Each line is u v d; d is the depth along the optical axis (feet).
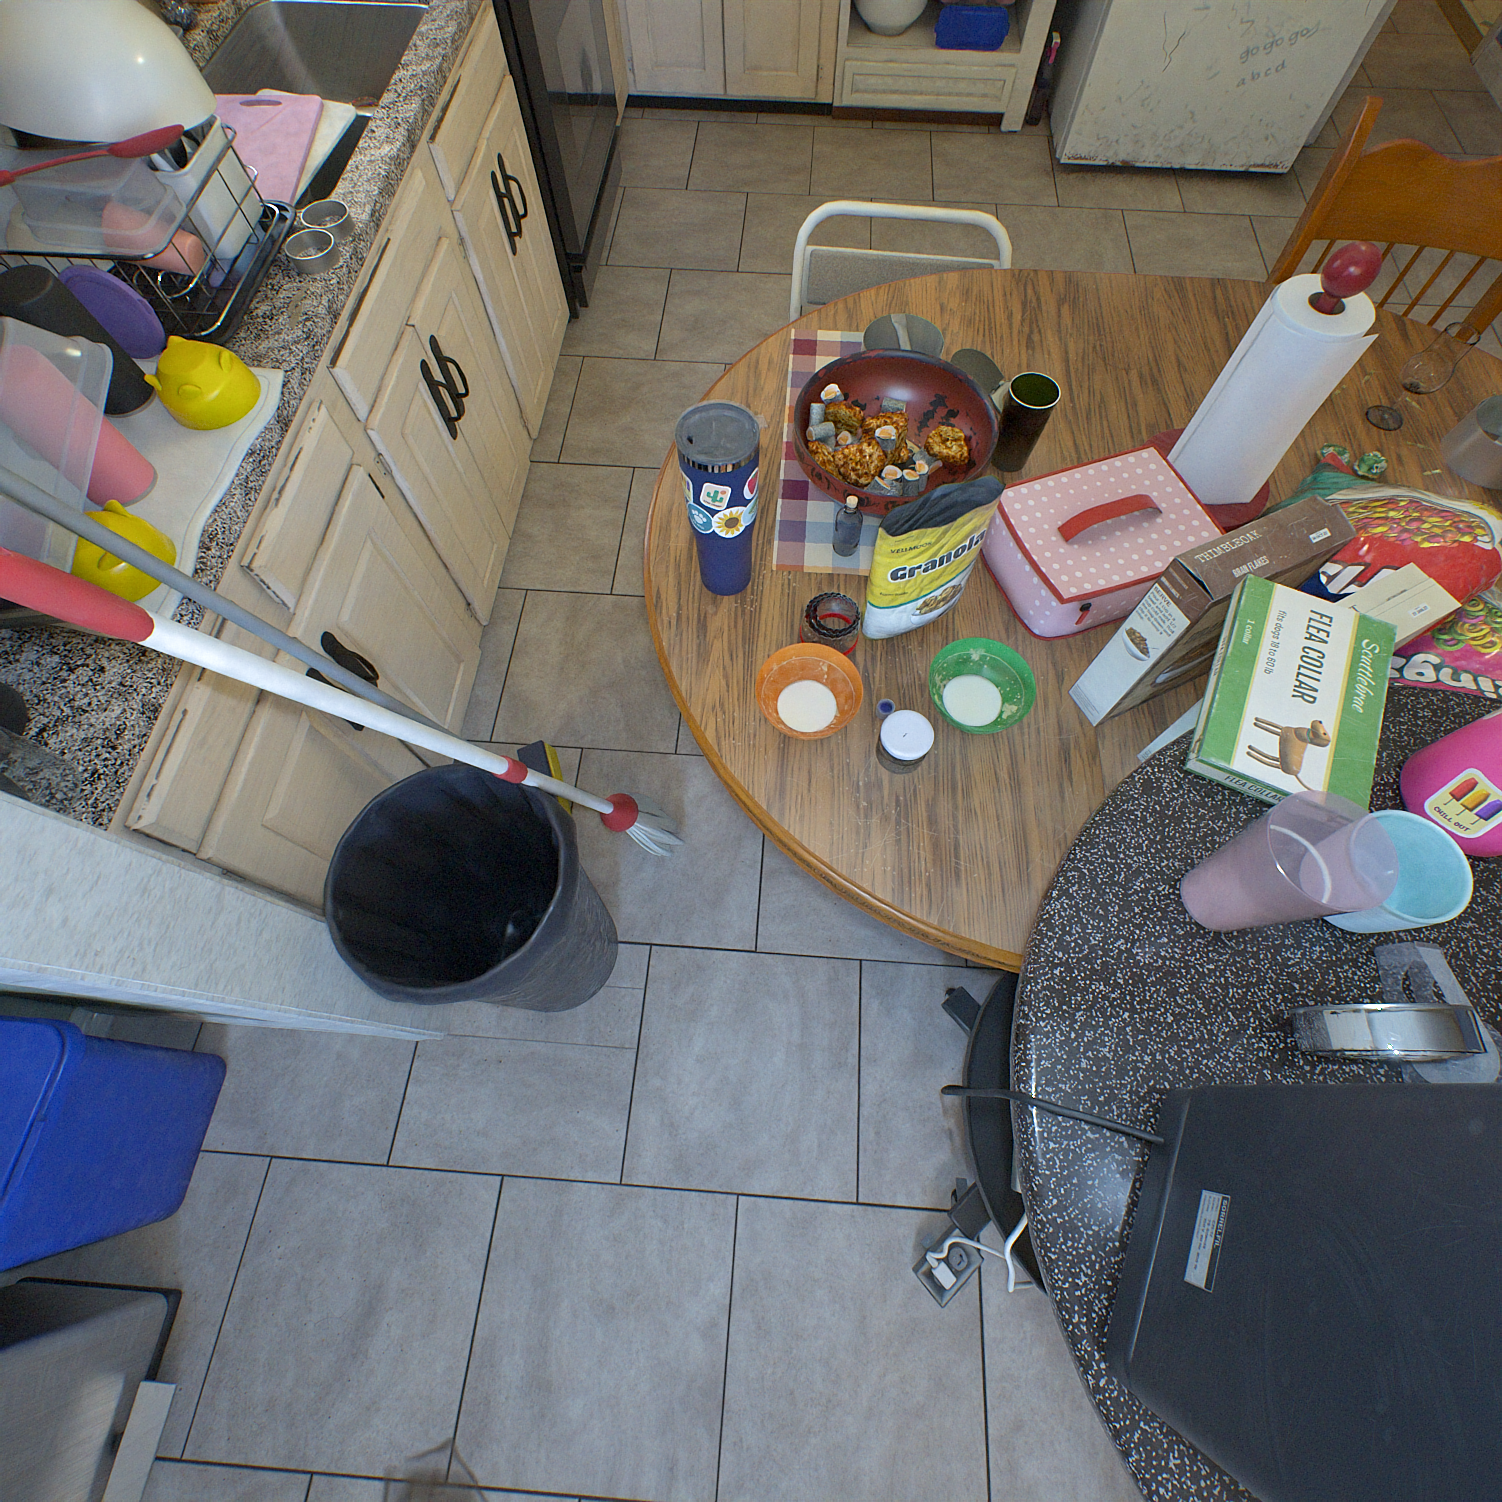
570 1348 4.396
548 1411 4.275
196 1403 4.287
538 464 7.265
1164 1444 1.521
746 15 8.744
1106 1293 1.626
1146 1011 1.868
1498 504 3.853
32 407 2.760
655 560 3.686
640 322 8.118
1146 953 1.926
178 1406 4.279
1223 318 4.443
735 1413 4.275
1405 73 10.281
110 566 2.861
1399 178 4.216
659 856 5.636
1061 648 3.483
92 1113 3.943
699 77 9.298
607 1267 4.561
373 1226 4.646
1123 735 3.298
